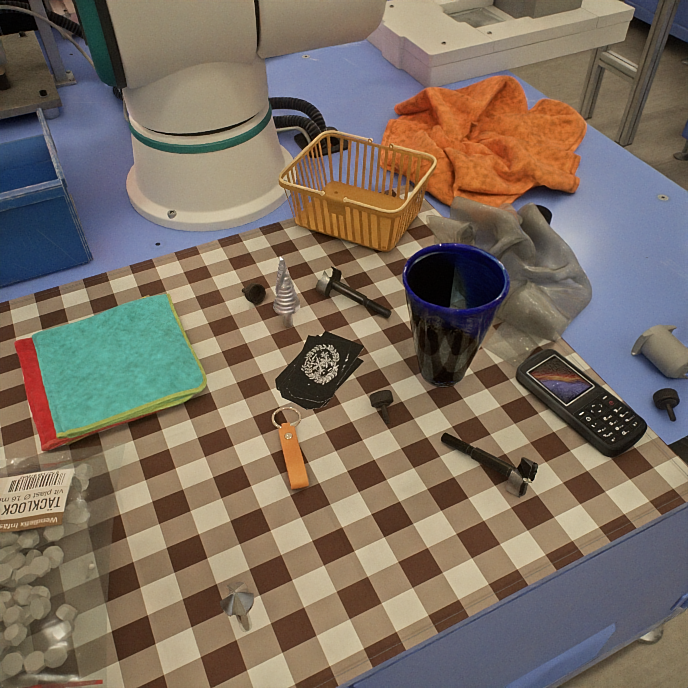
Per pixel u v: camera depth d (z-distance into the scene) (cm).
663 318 75.7
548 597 66.6
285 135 104.8
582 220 88.7
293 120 102.0
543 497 60.0
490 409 66.9
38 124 108.0
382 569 55.5
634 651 128.4
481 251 63.0
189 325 75.6
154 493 60.7
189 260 83.6
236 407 67.5
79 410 64.0
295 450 62.4
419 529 58.0
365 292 79.2
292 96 113.8
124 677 49.9
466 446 62.3
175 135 81.6
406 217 88.8
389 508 59.4
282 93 114.6
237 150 84.1
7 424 66.3
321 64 122.3
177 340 71.0
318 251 84.6
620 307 77.1
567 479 61.3
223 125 81.1
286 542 57.3
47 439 62.8
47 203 75.6
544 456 63.0
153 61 72.4
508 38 115.5
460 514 58.9
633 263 82.5
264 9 72.7
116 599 54.0
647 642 128.8
